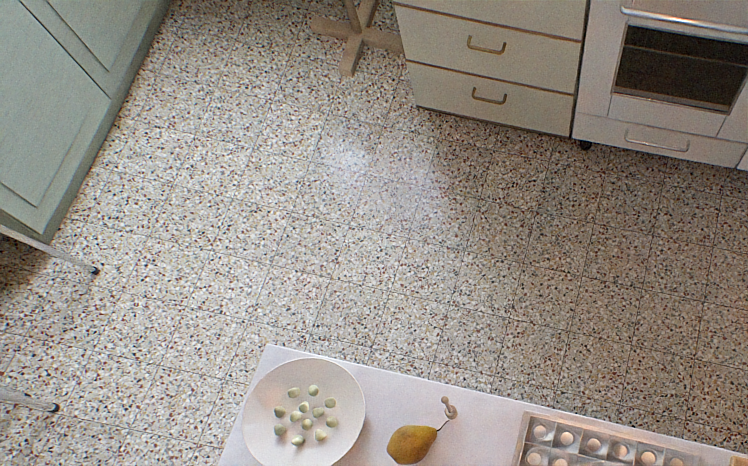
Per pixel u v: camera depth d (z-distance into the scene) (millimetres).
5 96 1824
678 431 1918
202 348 1998
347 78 2315
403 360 1987
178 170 2193
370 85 2307
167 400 1947
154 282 2066
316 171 2197
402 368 1978
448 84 2017
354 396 1073
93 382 1964
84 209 2144
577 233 2127
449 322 2027
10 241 2106
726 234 2125
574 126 2040
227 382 1964
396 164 2208
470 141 2238
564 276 2078
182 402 1945
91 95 2089
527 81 1921
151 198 2159
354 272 2080
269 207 2153
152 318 2028
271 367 1104
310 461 1041
